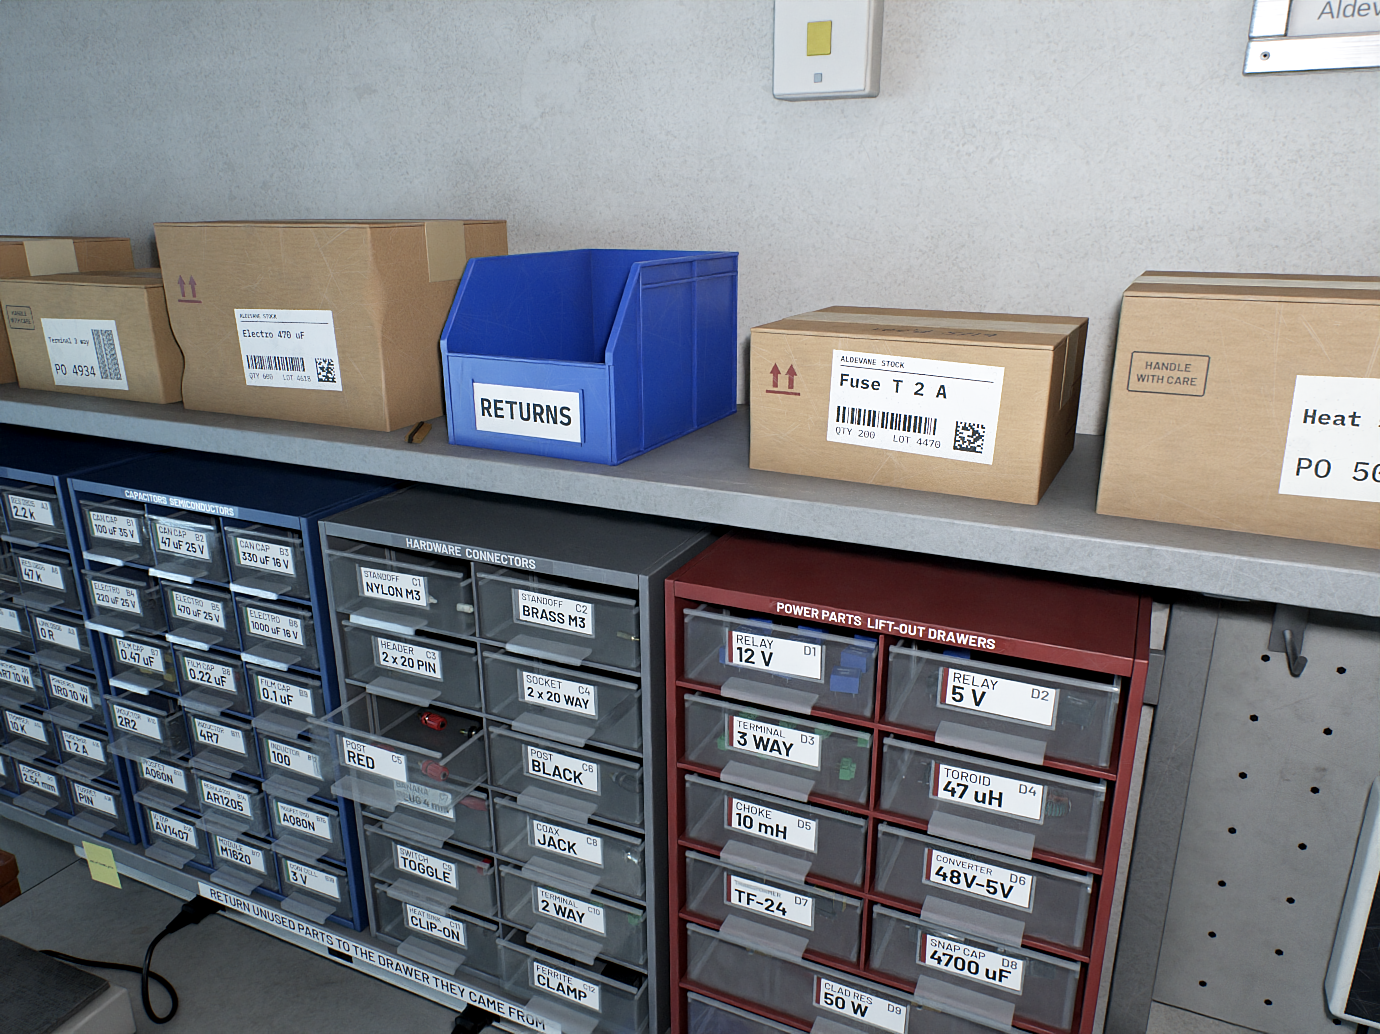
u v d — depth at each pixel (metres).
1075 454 0.666
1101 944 0.614
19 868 1.651
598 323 0.835
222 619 0.894
